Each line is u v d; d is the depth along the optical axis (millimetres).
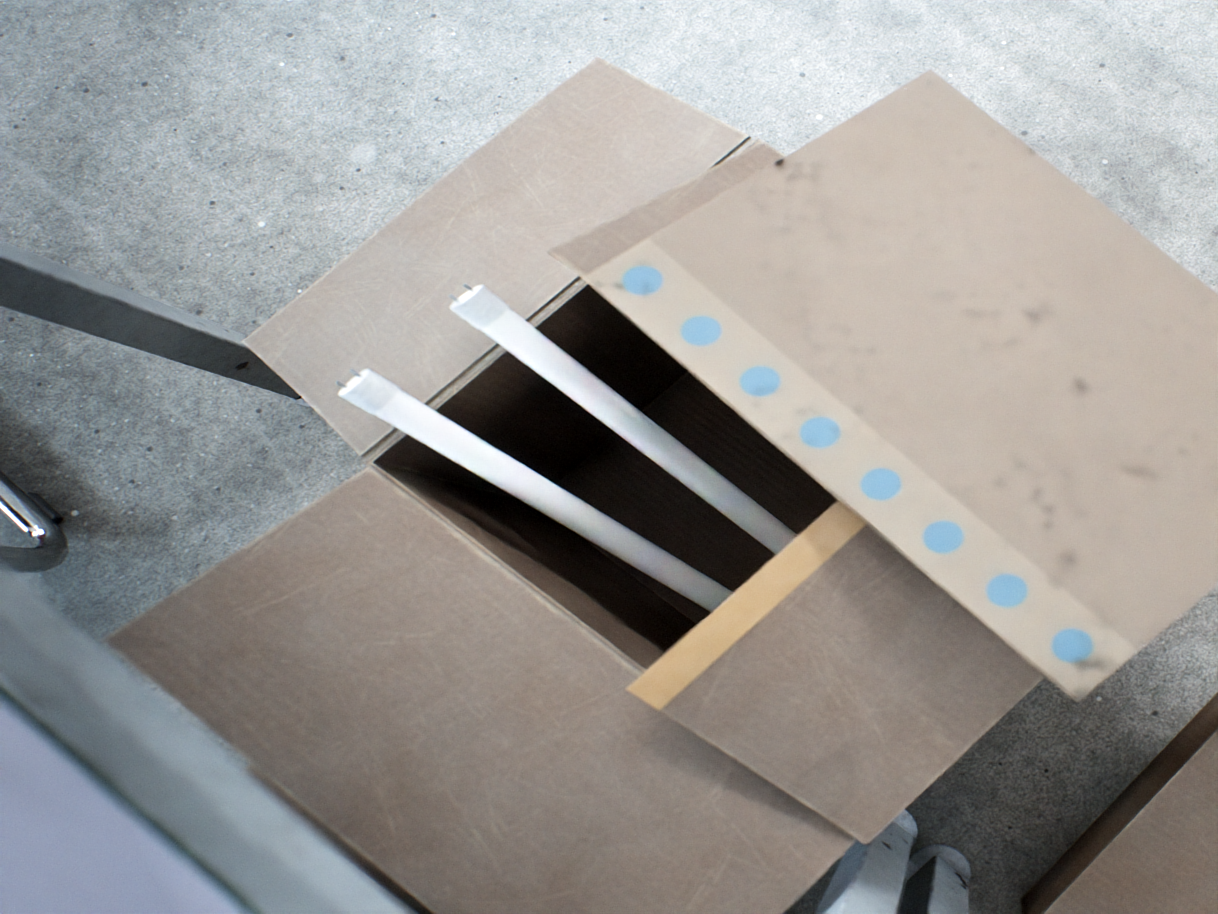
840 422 751
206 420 1196
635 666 813
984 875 1098
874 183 808
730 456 1177
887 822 782
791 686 770
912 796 785
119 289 914
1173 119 1254
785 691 769
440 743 764
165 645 765
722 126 905
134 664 758
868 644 780
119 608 1158
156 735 393
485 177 952
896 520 734
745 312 768
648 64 1274
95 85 1275
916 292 786
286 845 386
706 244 779
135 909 315
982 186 816
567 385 863
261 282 1226
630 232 812
